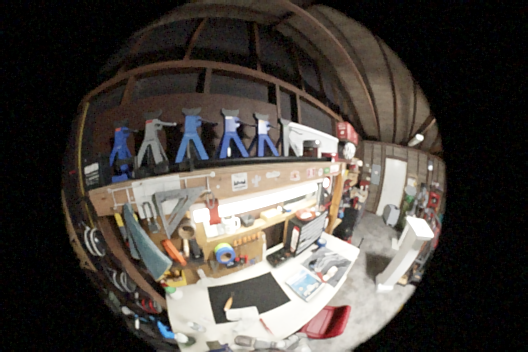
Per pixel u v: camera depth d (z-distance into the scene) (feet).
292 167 1.969
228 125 1.808
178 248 1.884
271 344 0.551
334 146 4.966
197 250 1.968
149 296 0.786
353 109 6.583
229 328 1.101
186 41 1.187
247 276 2.684
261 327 1.162
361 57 1.581
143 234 0.816
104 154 0.579
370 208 9.877
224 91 2.355
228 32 1.579
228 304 1.701
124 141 1.009
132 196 0.855
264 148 2.488
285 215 3.330
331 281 2.054
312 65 3.737
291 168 1.960
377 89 2.897
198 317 1.233
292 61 3.058
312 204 3.977
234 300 1.891
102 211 0.571
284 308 1.621
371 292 1.950
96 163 0.464
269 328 1.121
